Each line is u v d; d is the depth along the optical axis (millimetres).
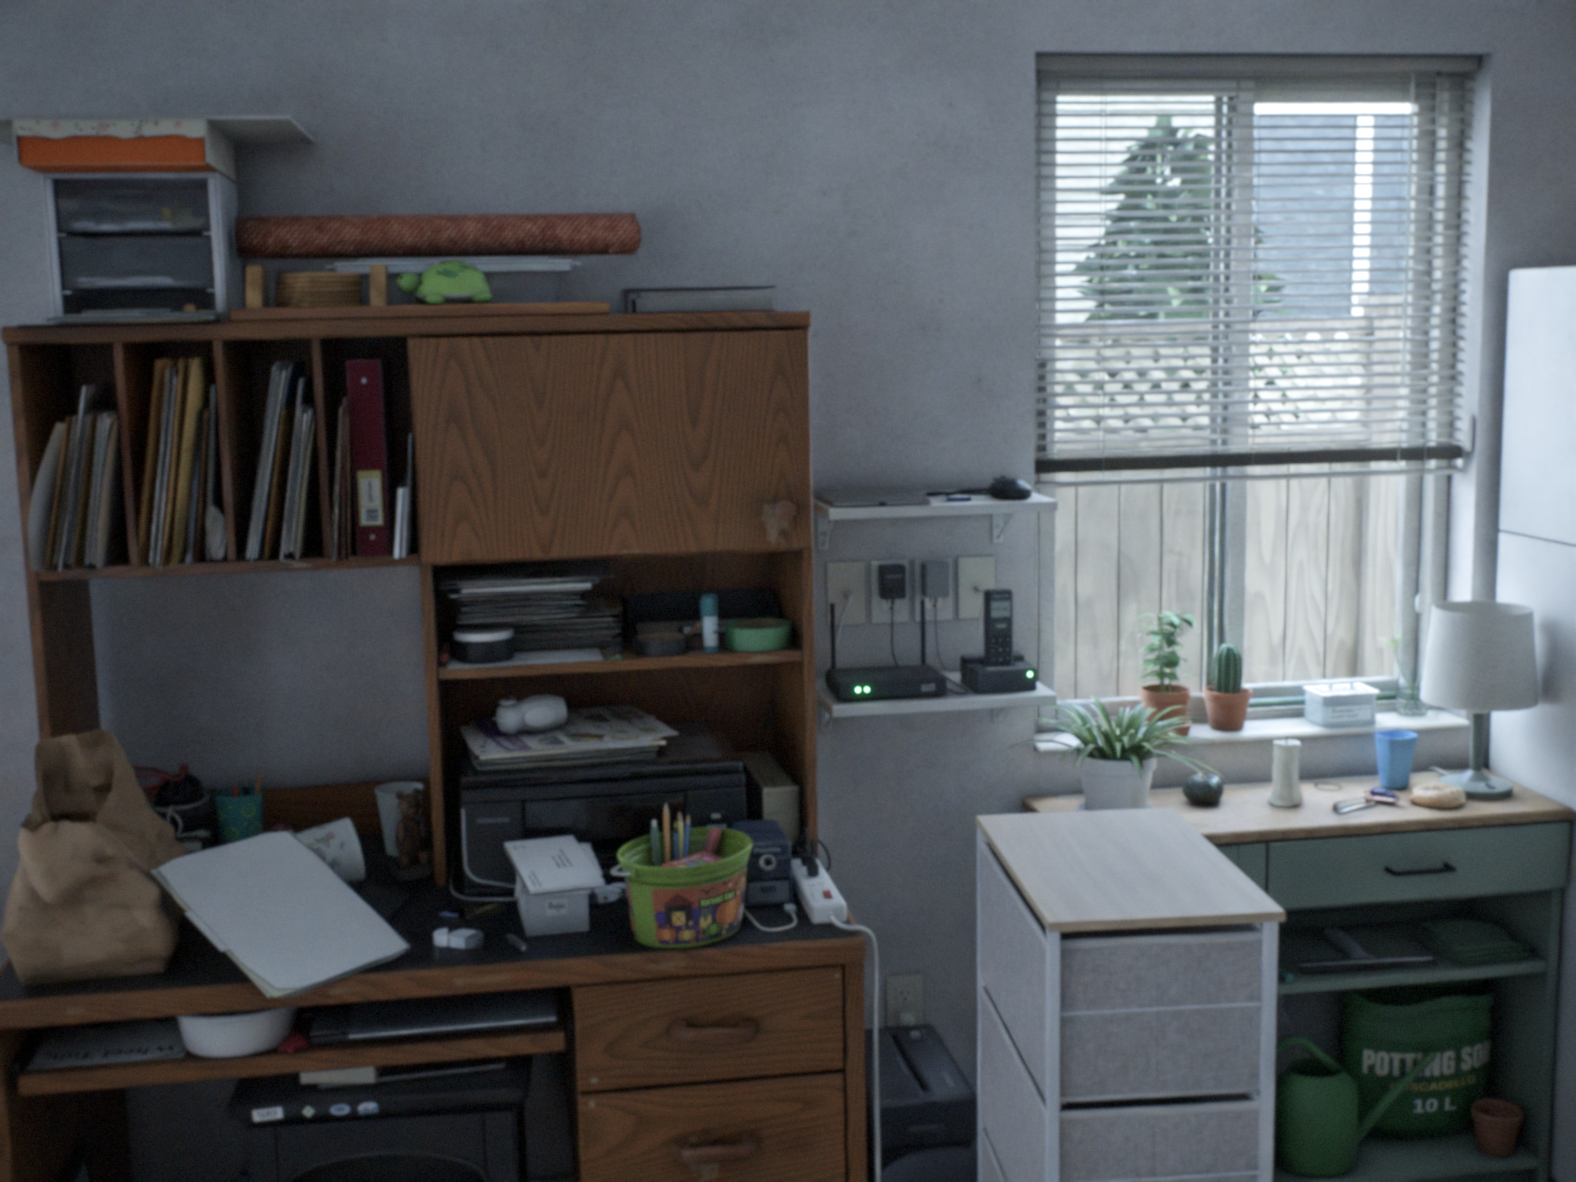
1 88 2876
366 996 2443
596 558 2791
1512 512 3332
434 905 2733
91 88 2898
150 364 2854
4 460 2961
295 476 2663
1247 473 3420
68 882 2358
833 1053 2579
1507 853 3161
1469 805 3201
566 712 3038
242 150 2949
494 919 2664
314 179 2974
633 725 2934
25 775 3041
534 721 2859
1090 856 2304
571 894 2594
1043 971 2105
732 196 3089
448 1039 2506
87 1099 2852
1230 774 3400
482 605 2815
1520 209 3326
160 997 2398
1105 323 3271
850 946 2546
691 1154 2529
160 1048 2493
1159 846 2341
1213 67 3224
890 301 3161
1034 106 3151
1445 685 3210
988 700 3036
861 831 3297
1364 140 3292
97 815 2549
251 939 2428
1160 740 3346
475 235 2868
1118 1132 2125
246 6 2918
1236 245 3350
